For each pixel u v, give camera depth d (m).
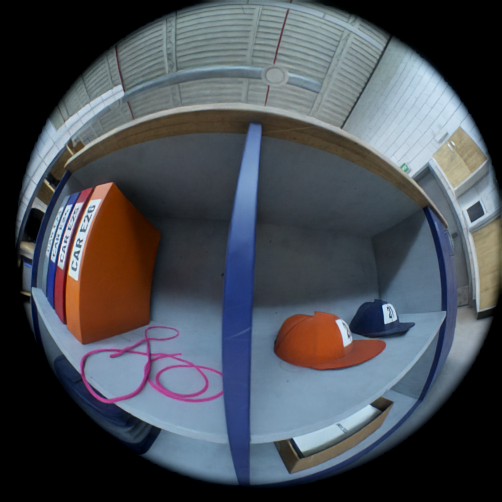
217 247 0.439
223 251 0.438
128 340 0.147
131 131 0.124
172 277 0.382
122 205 0.186
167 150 0.193
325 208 0.380
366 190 0.276
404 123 0.890
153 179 0.261
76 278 0.077
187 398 0.075
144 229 0.284
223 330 0.073
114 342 0.112
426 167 0.825
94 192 0.128
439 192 0.741
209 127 0.166
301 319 0.281
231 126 0.169
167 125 0.143
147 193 0.308
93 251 0.117
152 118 0.121
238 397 0.054
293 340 0.226
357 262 0.501
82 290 0.081
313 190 0.312
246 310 0.079
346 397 0.071
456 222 0.486
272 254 0.459
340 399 0.072
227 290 0.081
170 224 0.439
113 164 0.174
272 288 0.421
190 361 0.168
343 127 2.731
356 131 2.266
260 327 0.374
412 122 0.710
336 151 0.197
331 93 1.847
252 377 0.149
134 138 0.141
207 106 0.138
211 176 0.278
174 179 0.274
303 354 0.190
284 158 0.231
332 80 1.312
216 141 0.194
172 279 0.380
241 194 0.107
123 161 0.180
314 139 0.183
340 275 0.470
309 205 0.374
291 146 0.203
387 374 0.077
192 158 0.224
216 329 0.352
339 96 1.855
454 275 0.192
